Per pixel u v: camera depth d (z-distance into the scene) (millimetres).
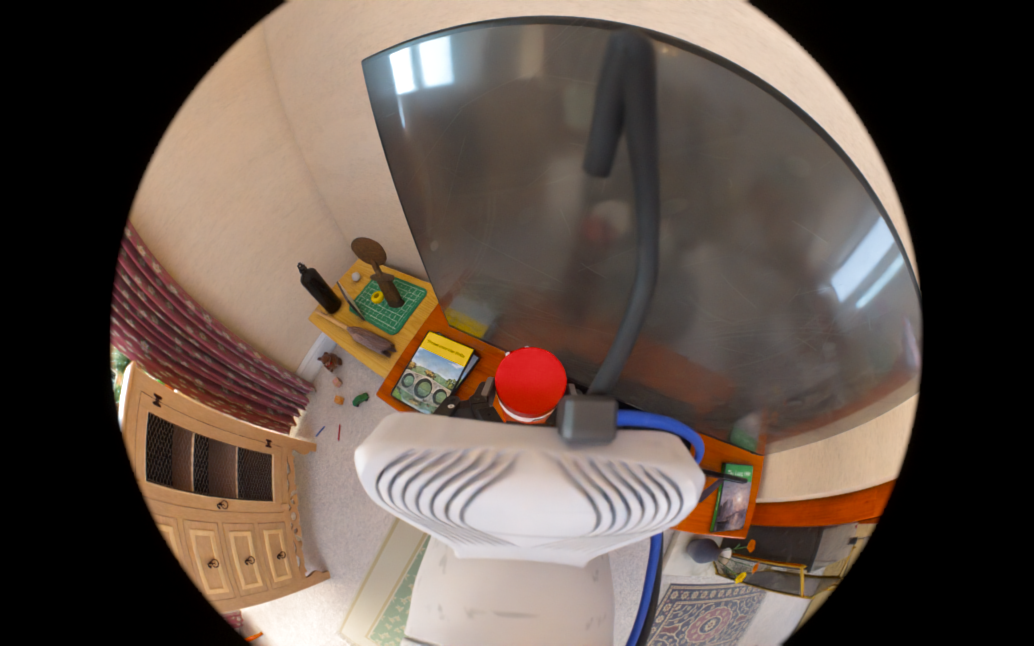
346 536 721
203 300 387
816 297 102
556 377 214
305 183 661
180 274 249
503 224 240
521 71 102
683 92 72
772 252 114
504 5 128
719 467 433
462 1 121
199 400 368
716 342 221
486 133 157
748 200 101
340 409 1042
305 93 300
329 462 900
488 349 603
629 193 154
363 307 837
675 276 192
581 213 190
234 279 516
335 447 943
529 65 96
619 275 226
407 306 835
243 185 390
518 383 212
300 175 616
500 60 97
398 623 498
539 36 74
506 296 351
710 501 393
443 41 85
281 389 808
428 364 551
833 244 64
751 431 315
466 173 201
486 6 131
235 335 546
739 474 402
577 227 204
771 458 425
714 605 435
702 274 173
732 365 231
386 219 748
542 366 220
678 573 595
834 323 96
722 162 94
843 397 118
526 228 232
